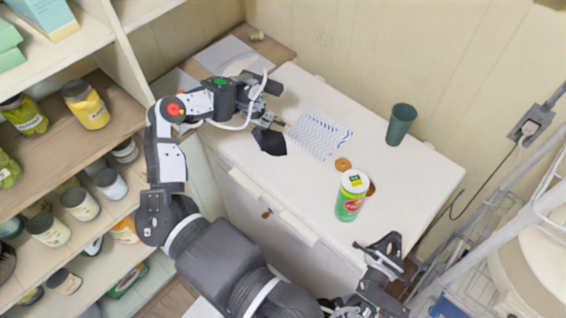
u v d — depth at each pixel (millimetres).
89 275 1375
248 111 832
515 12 795
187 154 1248
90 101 926
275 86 899
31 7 693
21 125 921
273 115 978
